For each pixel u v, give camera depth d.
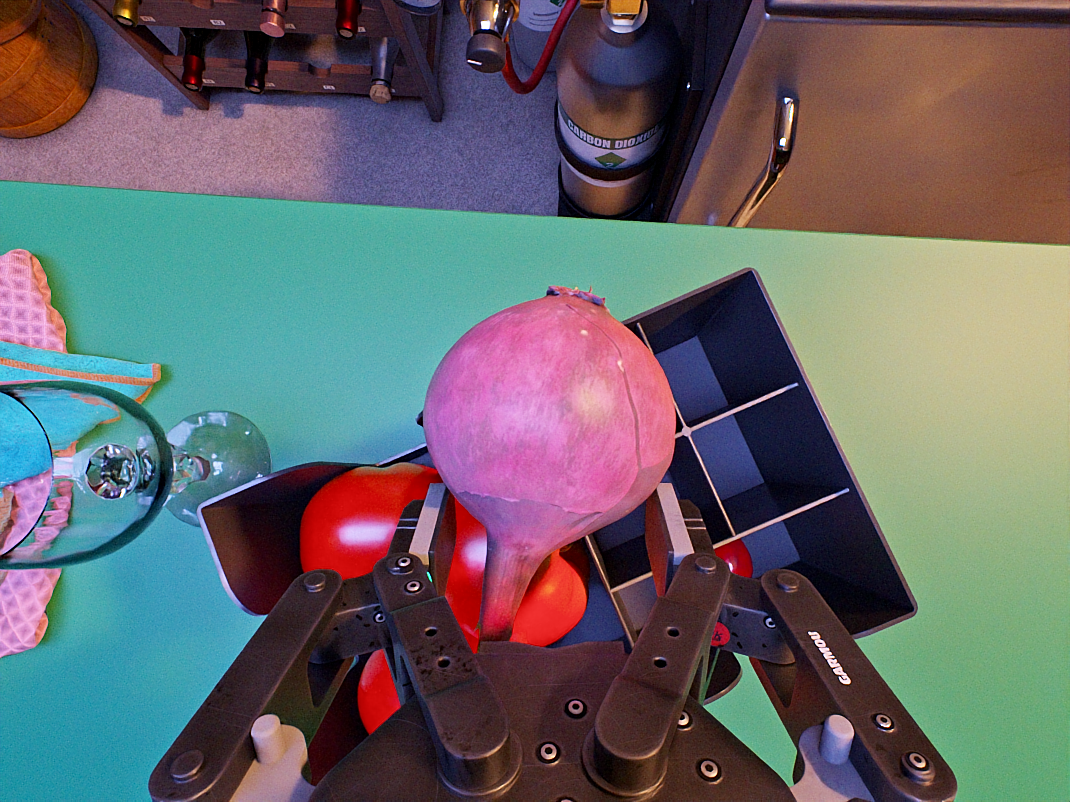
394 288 0.374
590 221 0.373
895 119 0.528
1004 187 0.636
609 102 0.674
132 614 0.364
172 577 0.365
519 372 0.164
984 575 0.347
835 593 0.290
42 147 1.372
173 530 0.368
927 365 0.358
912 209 0.699
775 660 0.160
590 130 0.729
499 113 1.338
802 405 0.266
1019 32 0.421
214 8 1.046
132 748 0.358
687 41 0.693
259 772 0.122
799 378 0.258
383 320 0.373
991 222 0.721
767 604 0.154
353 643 0.160
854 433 0.356
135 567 0.367
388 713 0.275
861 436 0.356
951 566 0.348
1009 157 0.578
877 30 0.426
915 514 0.351
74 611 0.366
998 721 0.341
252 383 0.373
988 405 0.355
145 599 0.365
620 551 0.331
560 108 0.754
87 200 0.386
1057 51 0.437
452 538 0.202
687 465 0.289
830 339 0.361
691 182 0.679
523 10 1.162
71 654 0.364
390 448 0.366
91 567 0.368
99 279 0.382
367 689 0.284
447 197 1.327
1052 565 0.346
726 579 0.159
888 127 0.540
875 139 0.560
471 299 0.372
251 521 0.291
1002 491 0.351
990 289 0.360
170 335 0.377
